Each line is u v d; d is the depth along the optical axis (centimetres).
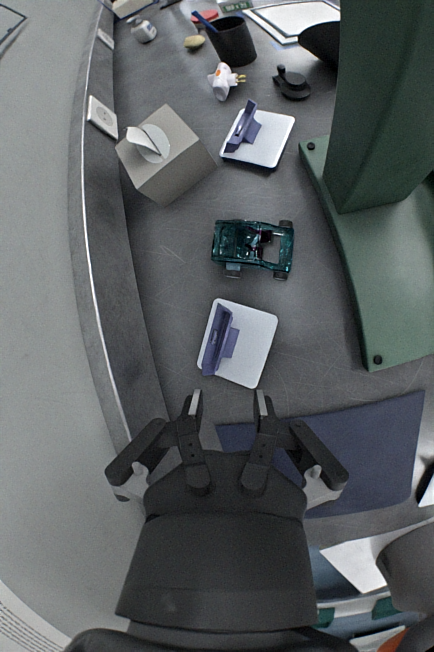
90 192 29.0
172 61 35.6
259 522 6.0
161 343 38.9
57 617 7.1
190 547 5.1
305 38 17.6
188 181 33.9
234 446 33.8
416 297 21.9
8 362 18.1
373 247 23.8
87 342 27.8
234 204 33.1
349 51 6.4
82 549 16.5
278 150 28.2
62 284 26.9
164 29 36.1
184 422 15.0
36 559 11.1
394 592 15.3
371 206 22.8
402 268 22.5
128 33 41.5
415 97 5.6
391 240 22.8
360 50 5.5
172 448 33.4
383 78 5.8
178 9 33.8
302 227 29.7
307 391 30.6
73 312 27.8
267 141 28.6
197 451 11.8
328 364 29.4
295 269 30.5
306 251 29.8
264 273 32.1
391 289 23.3
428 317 21.3
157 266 38.5
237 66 30.1
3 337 18.2
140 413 29.4
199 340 36.3
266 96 29.4
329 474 9.6
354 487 26.0
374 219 23.4
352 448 26.6
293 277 30.7
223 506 8.7
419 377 24.1
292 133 28.7
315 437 12.5
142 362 32.7
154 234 38.4
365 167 14.2
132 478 10.9
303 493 9.0
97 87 32.1
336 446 27.6
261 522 6.0
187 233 36.2
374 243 23.7
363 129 11.1
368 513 26.0
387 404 25.2
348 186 18.6
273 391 32.4
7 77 15.0
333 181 22.2
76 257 28.1
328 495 9.1
